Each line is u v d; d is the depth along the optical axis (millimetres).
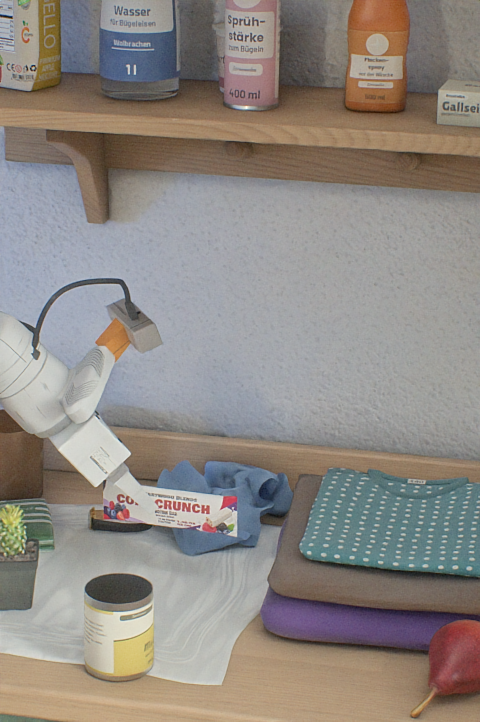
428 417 2103
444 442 2110
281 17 1983
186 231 2088
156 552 1983
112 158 2058
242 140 1821
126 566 1949
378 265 2055
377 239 2045
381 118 1845
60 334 2165
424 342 2074
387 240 2043
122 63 1885
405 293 2059
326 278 2073
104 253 2118
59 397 1780
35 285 2150
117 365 2163
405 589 1776
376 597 1760
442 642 1686
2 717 1755
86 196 2050
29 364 1765
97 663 1717
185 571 1940
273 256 2077
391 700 1695
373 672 1744
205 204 2073
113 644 1703
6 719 1755
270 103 1873
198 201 2073
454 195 2010
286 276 2082
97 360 1786
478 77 1961
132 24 1869
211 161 2035
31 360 1766
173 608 1860
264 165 2024
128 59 1881
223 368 2136
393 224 2035
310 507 1948
